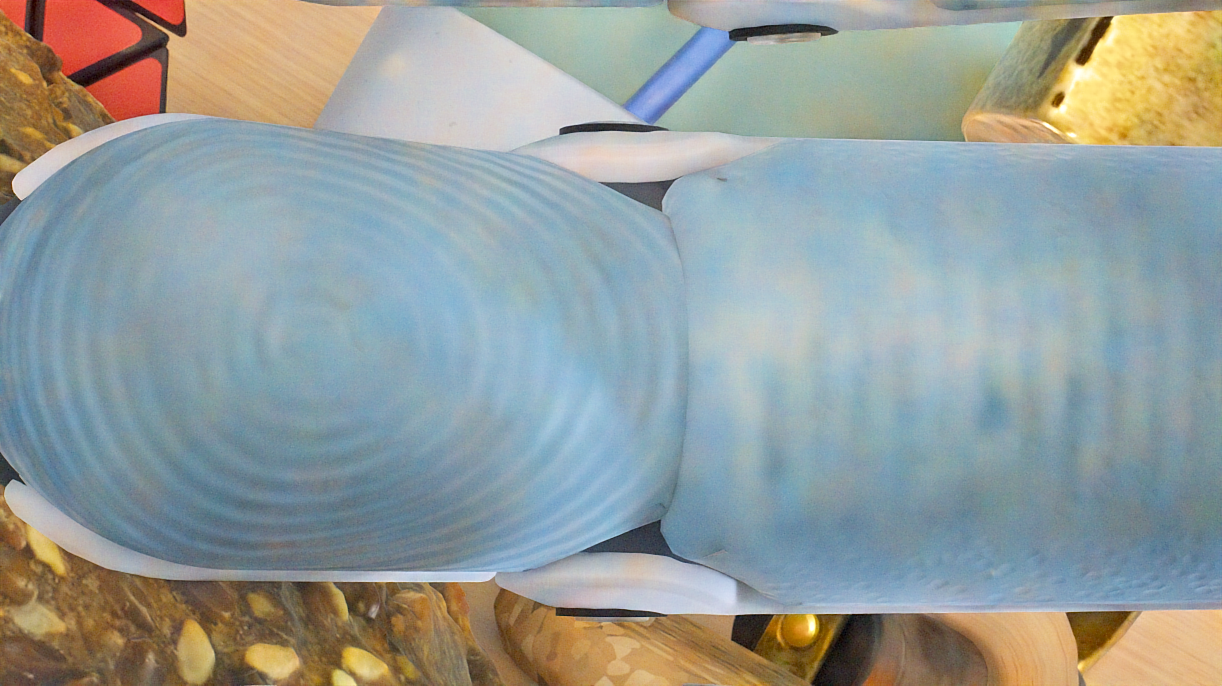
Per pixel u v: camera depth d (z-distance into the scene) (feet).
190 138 0.306
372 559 0.316
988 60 2.787
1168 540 0.347
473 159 0.331
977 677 2.130
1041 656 1.658
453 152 0.330
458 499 0.316
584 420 0.324
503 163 0.334
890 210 0.345
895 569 0.344
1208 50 1.992
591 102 2.402
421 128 2.380
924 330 0.338
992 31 2.792
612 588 0.342
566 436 0.322
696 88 2.833
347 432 0.302
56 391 0.294
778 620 1.993
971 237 0.344
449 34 2.393
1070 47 1.982
